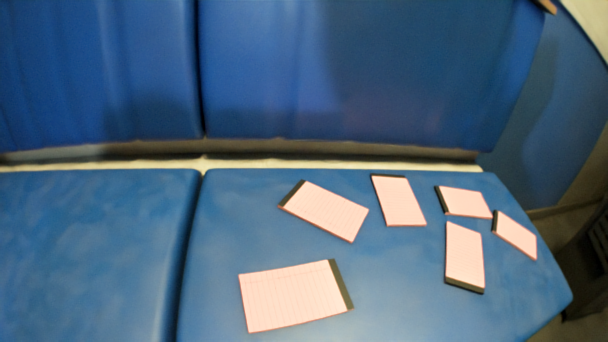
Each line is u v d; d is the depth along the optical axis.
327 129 0.477
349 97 0.434
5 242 0.216
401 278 0.318
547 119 0.622
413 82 0.423
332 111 0.450
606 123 0.672
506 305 0.281
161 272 0.285
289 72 0.396
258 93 0.410
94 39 0.277
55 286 0.214
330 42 0.363
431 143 0.531
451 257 0.342
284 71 0.398
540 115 0.608
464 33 0.357
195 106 0.417
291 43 0.363
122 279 0.261
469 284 0.305
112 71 0.328
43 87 0.292
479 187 0.506
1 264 0.185
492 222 0.419
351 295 0.295
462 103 0.462
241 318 0.259
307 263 0.325
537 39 0.353
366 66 0.400
